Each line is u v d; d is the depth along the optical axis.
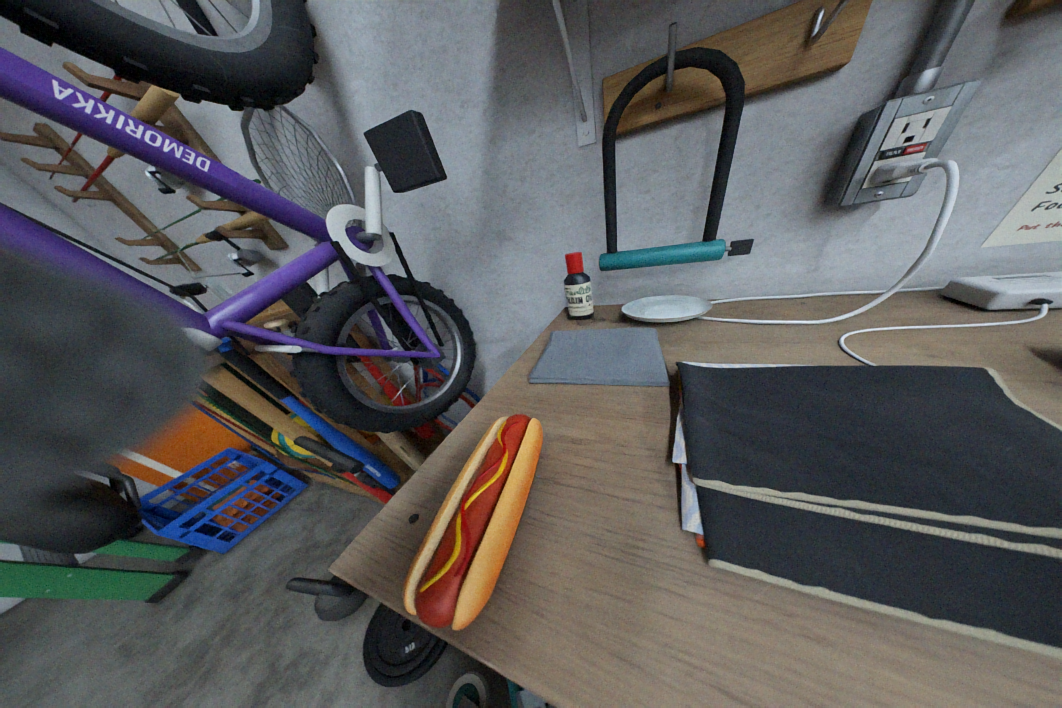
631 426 0.221
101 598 0.798
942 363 0.225
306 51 0.341
